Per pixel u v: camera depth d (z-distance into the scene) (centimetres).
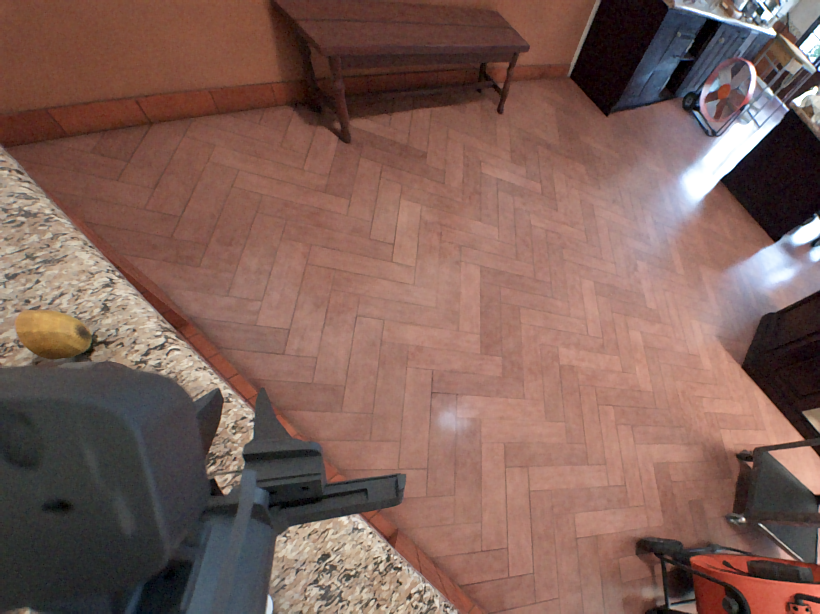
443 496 126.5
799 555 176.4
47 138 109.0
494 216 193.4
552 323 182.9
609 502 157.8
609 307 209.1
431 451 130.5
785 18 677.3
